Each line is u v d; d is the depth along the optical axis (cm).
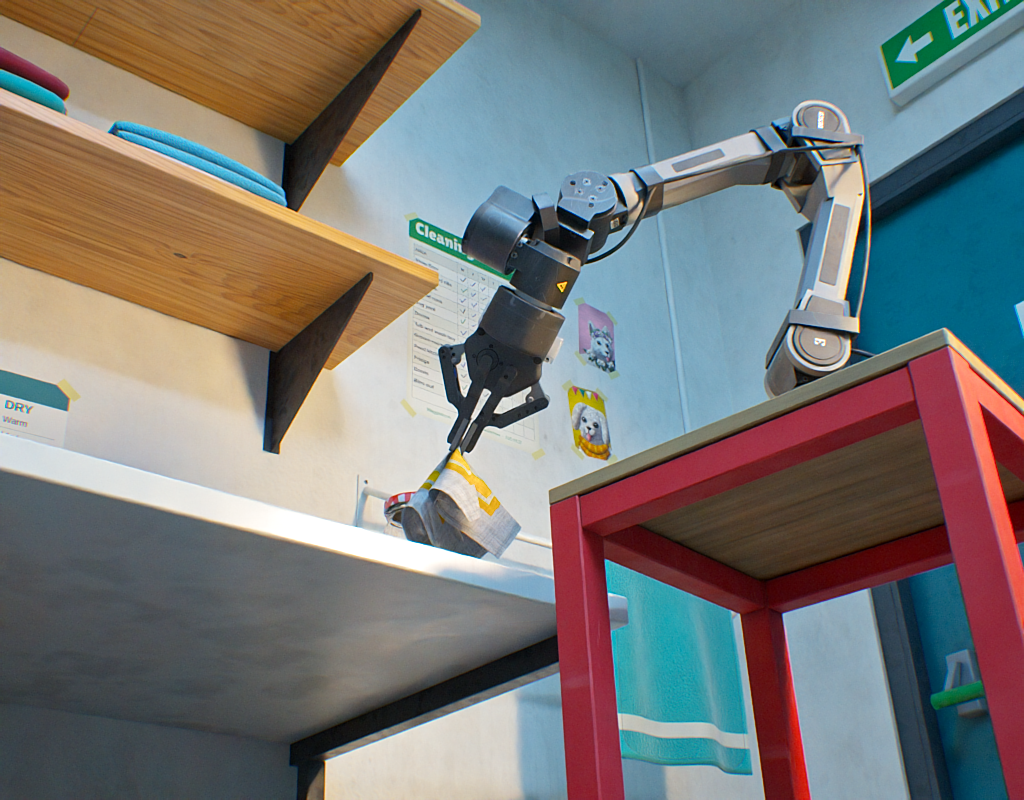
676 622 185.2
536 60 270.7
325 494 181.5
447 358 118.9
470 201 233.8
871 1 265.0
